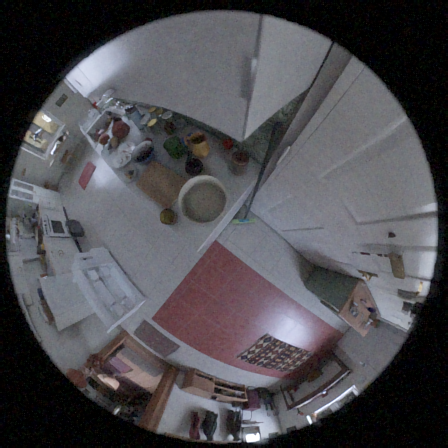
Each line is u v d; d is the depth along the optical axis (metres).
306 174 0.476
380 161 0.150
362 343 0.791
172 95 0.128
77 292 0.954
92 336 0.888
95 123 0.827
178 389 0.984
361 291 0.713
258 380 1.406
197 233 0.703
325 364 1.111
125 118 0.784
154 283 1.582
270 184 0.779
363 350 0.636
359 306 0.701
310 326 1.476
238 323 1.524
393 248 0.240
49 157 0.932
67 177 1.783
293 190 0.651
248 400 0.957
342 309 0.714
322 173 0.399
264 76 0.062
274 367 1.425
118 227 1.640
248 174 0.715
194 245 0.700
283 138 0.417
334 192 0.425
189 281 1.575
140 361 1.476
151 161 0.737
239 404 0.853
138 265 1.601
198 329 1.529
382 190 0.198
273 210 1.111
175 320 1.544
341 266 0.842
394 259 0.224
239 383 1.412
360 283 0.720
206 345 1.507
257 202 1.210
